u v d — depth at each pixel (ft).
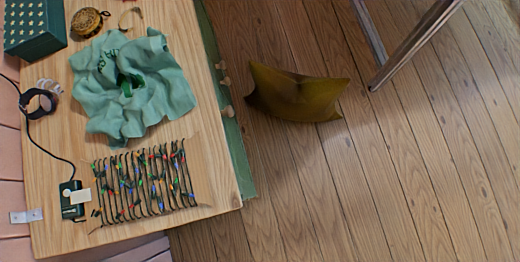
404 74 4.732
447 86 4.675
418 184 4.288
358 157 4.405
